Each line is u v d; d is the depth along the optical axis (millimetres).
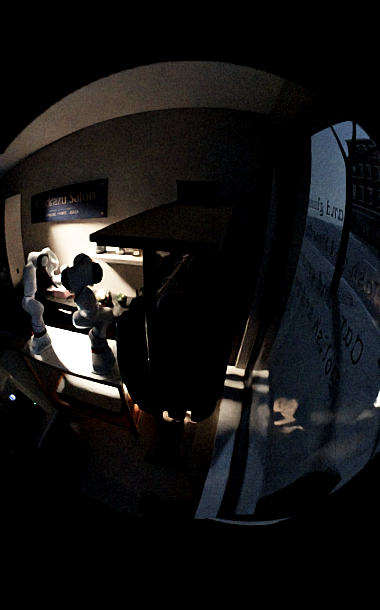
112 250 1746
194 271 1059
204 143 1227
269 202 1212
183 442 1475
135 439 1600
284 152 992
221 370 844
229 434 1316
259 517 290
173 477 1288
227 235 1549
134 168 1401
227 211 913
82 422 1634
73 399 1561
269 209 1211
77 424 1596
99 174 1455
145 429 1714
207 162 1302
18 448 473
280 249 1273
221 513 690
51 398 1572
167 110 1098
